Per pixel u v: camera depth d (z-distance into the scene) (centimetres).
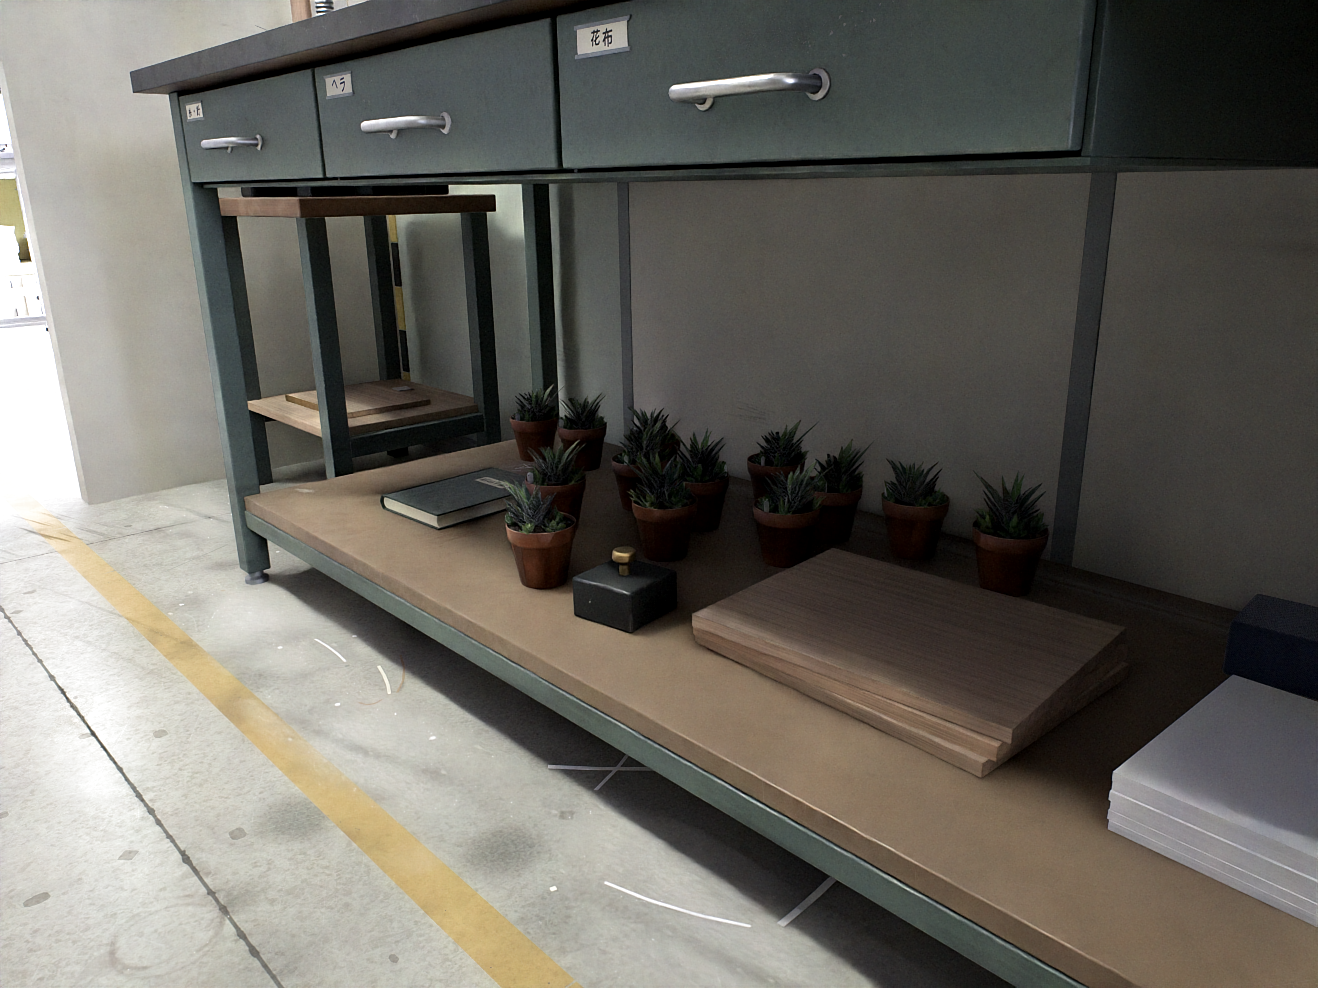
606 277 193.0
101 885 96.8
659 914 91.9
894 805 80.9
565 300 204.0
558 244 201.7
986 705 87.2
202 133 142.5
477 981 84.5
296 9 152.2
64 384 208.4
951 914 72.4
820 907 92.5
